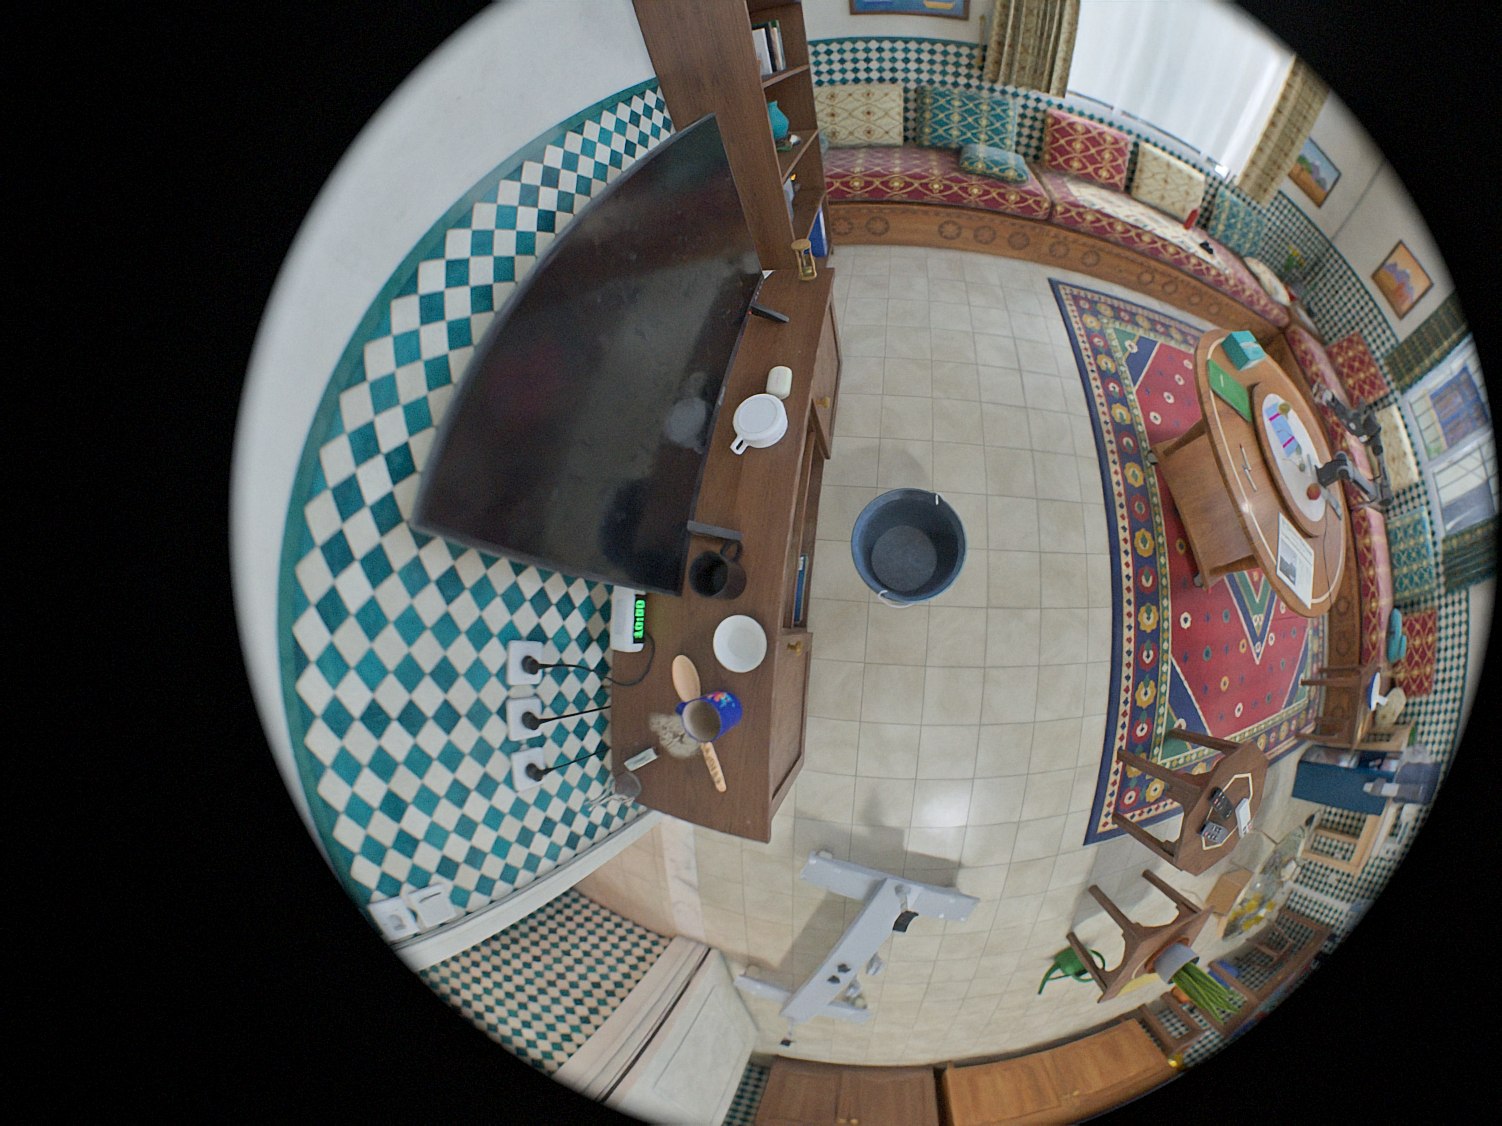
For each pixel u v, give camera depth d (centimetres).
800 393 80.3
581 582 62.1
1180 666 102.3
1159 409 134.0
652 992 35.5
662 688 63.1
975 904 71.4
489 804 25.5
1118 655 106.6
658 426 52.0
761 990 56.5
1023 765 99.0
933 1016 55.6
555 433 30.7
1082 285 159.2
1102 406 134.6
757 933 79.0
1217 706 94.5
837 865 79.7
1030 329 148.1
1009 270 161.6
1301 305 110.1
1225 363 76.8
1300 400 73.4
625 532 45.8
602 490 40.3
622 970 42.1
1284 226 75.5
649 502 51.6
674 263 46.1
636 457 47.2
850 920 82.1
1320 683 71.5
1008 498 125.4
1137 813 86.2
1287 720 82.7
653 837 92.7
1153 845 60.0
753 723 61.1
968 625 114.0
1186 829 46.9
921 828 94.5
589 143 31.5
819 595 119.0
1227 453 67.5
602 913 71.2
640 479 48.8
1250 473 65.6
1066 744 99.8
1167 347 145.7
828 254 156.5
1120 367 140.9
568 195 34.8
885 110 112.6
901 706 107.8
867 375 142.3
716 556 63.2
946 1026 50.9
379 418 15.0
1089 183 129.2
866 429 135.1
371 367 11.5
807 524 117.7
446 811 16.0
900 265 163.4
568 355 30.3
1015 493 125.8
